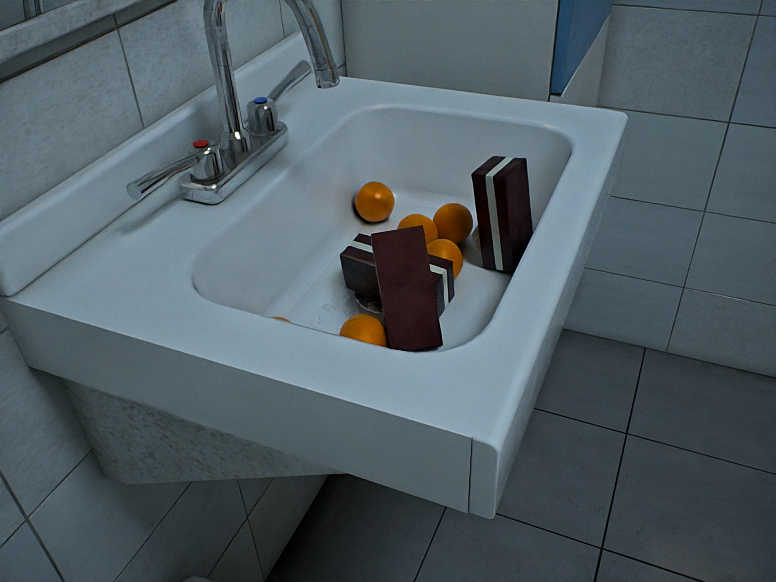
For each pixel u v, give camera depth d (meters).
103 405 0.720
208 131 0.824
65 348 0.631
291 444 0.573
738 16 1.258
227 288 0.710
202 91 0.826
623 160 1.497
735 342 1.641
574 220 0.684
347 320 0.708
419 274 0.696
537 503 1.415
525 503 1.417
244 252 0.730
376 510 1.419
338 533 1.381
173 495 0.962
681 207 1.507
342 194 0.901
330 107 0.921
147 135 0.738
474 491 0.511
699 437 1.528
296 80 0.858
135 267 0.653
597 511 1.395
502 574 1.299
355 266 0.784
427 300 0.695
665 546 1.329
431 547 1.349
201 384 0.575
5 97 0.596
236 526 1.152
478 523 1.385
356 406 0.509
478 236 0.829
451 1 1.022
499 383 0.517
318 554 1.348
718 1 1.257
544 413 1.602
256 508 1.206
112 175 0.699
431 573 1.307
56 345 0.634
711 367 1.693
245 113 0.885
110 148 0.719
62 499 0.765
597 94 1.416
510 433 0.503
